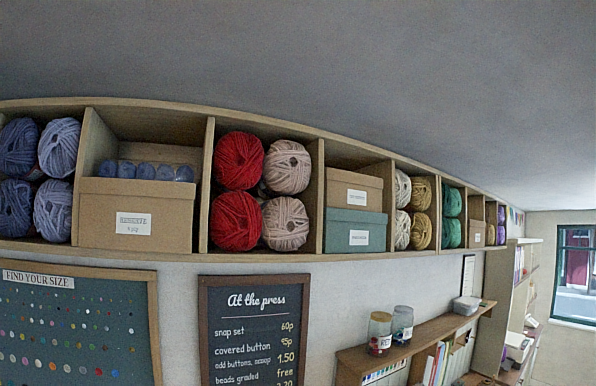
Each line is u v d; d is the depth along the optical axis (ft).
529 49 0.796
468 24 0.876
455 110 1.821
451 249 2.763
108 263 1.912
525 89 1.145
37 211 1.135
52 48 1.036
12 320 1.402
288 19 1.171
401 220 2.361
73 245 1.207
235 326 2.357
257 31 1.280
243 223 1.721
